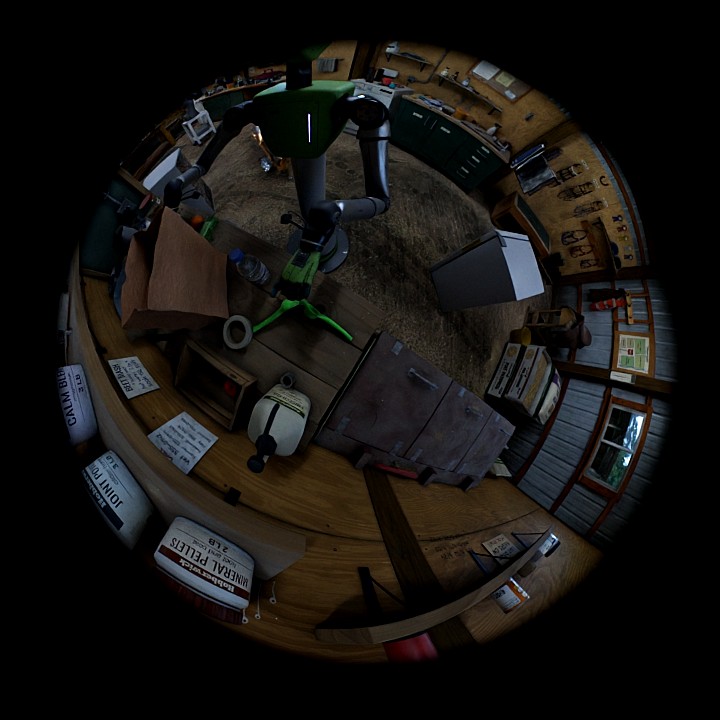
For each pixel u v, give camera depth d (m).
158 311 0.184
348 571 0.204
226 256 0.459
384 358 0.745
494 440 0.971
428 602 0.118
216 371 0.491
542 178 0.632
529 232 1.374
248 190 1.095
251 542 0.090
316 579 0.154
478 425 0.910
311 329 0.563
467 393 0.859
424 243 1.541
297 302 0.497
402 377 0.770
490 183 1.416
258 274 0.416
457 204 1.579
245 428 0.519
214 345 0.491
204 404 0.436
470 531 0.472
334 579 0.169
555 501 0.800
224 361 0.476
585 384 1.180
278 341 0.544
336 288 0.566
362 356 0.652
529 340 1.746
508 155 0.759
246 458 0.401
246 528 0.097
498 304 1.803
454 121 0.614
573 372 1.341
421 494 0.706
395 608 0.103
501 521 0.580
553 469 1.096
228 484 0.276
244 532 0.091
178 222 0.181
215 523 0.080
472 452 0.931
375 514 0.466
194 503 0.077
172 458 0.196
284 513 0.305
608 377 0.787
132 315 0.141
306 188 0.566
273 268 0.513
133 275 0.139
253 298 0.510
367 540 0.336
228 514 0.098
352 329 0.590
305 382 0.575
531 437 1.661
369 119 0.199
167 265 0.187
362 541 0.322
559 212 1.013
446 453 0.879
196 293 0.311
